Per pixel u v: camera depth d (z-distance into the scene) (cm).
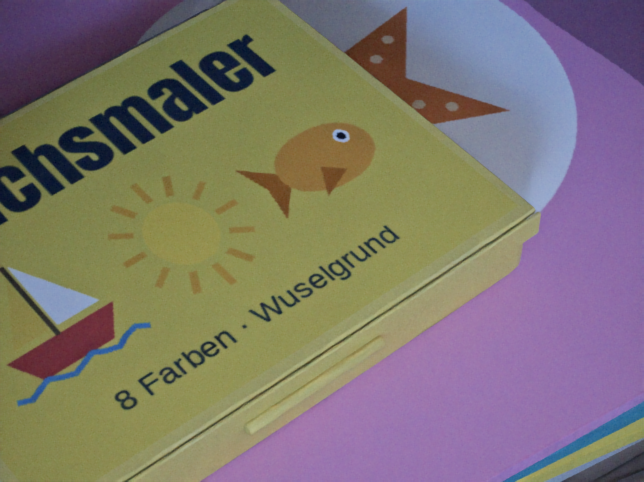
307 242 33.6
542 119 38.8
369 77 37.0
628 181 37.4
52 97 36.6
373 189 34.6
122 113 36.2
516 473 32.5
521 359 33.9
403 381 33.5
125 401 30.8
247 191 34.5
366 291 32.7
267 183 34.7
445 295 33.8
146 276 32.9
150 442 30.2
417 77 39.8
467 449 32.4
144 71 37.1
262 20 38.3
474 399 33.2
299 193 34.5
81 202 34.3
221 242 33.6
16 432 30.3
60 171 34.9
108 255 33.3
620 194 37.2
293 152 35.3
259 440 32.3
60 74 39.9
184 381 31.1
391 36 40.9
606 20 41.4
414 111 36.3
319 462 32.2
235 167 35.0
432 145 35.5
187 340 31.8
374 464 32.2
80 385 31.1
